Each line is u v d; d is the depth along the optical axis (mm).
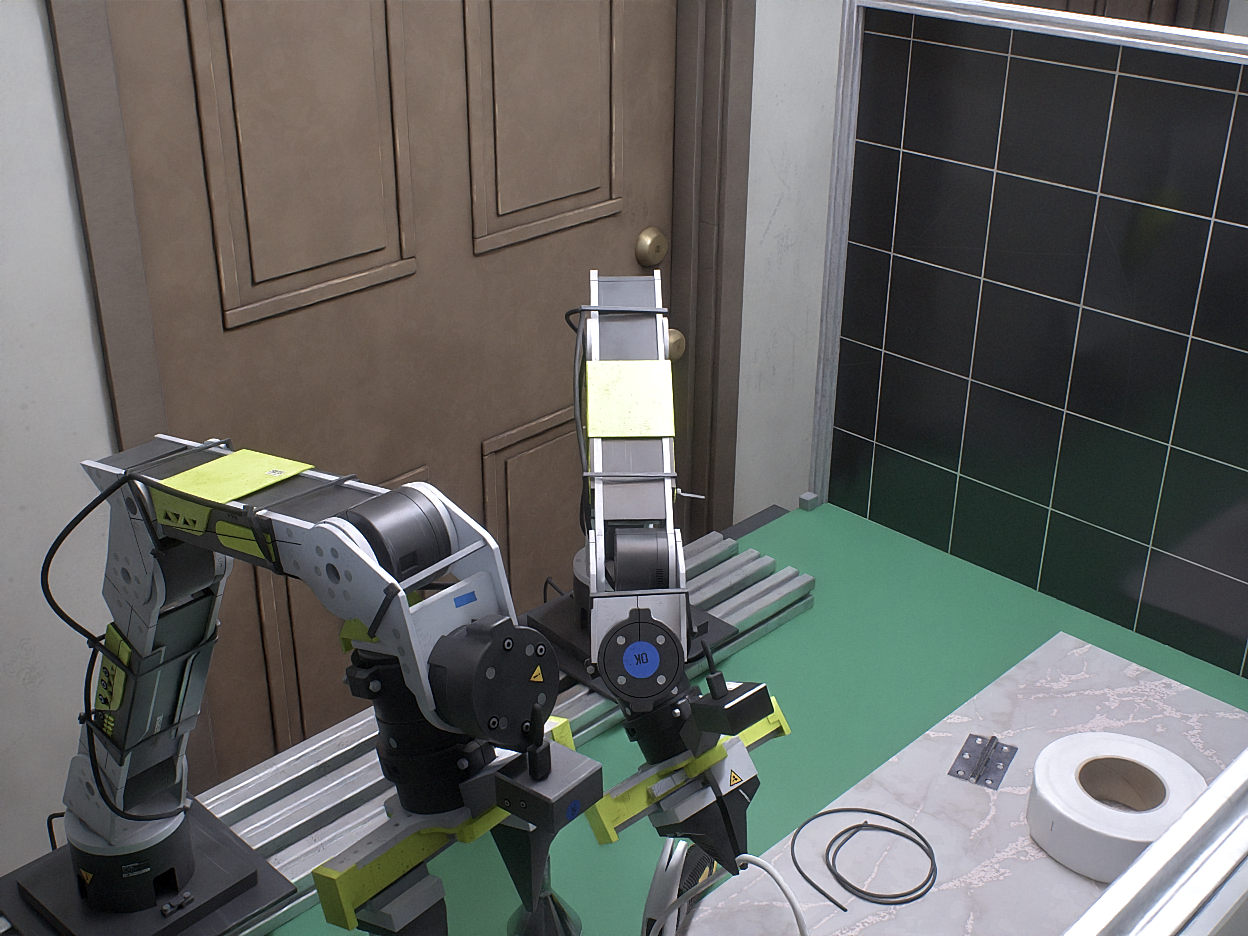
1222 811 388
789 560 1813
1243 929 367
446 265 1952
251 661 1920
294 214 1743
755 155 2239
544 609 1592
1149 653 1635
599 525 1133
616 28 2034
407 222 1871
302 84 1695
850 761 1459
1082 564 1696
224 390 1756
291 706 1997
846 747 1479
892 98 1680
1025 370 1668
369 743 1426
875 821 1374
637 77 2106
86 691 1054
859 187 1752
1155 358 1550
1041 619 1696
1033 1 2836
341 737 1430
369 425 1941
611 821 1070
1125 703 1545
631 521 1163
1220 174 1439
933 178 1675
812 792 1416
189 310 1686
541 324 2121
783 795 1411
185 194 1636
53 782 1661
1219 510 1553
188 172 1630
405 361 1952
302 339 1817
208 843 1254
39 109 1407
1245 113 1404
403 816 825
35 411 1503
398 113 1806
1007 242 1633
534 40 1933
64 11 1383
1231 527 1549
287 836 1304
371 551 770
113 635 1007
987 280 1667
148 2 1534
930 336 1747
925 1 1588
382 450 1972
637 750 1472
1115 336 1575
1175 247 1496
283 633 1945
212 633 1044
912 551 1835
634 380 1203
